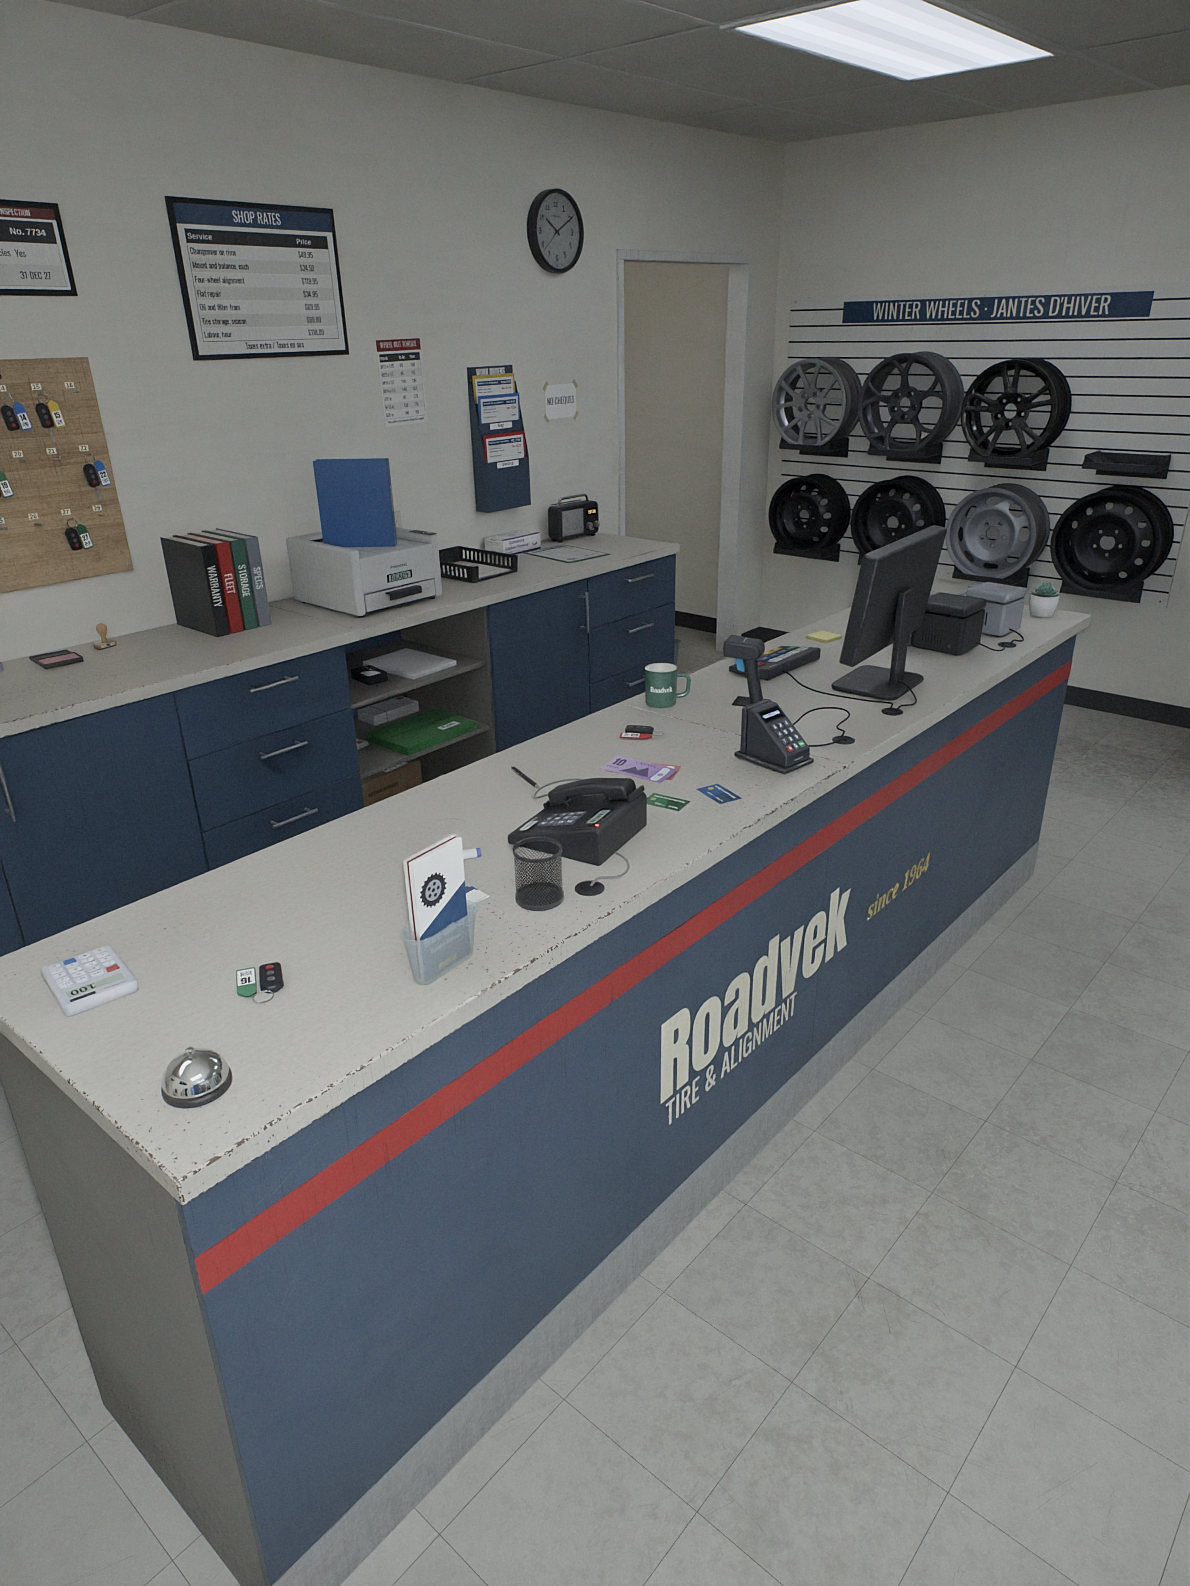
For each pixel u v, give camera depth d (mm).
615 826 1871
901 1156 2496
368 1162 1468
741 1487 1807
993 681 2799
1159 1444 1869
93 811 2918
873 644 2565
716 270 5801
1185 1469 1830
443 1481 1825
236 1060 1384
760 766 2251
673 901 1910
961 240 4936
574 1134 1864
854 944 2630
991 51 3521
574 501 4851
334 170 3547
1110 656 5103
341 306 3679
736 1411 1929
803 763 2231
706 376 6058
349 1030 1438
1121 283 4575
